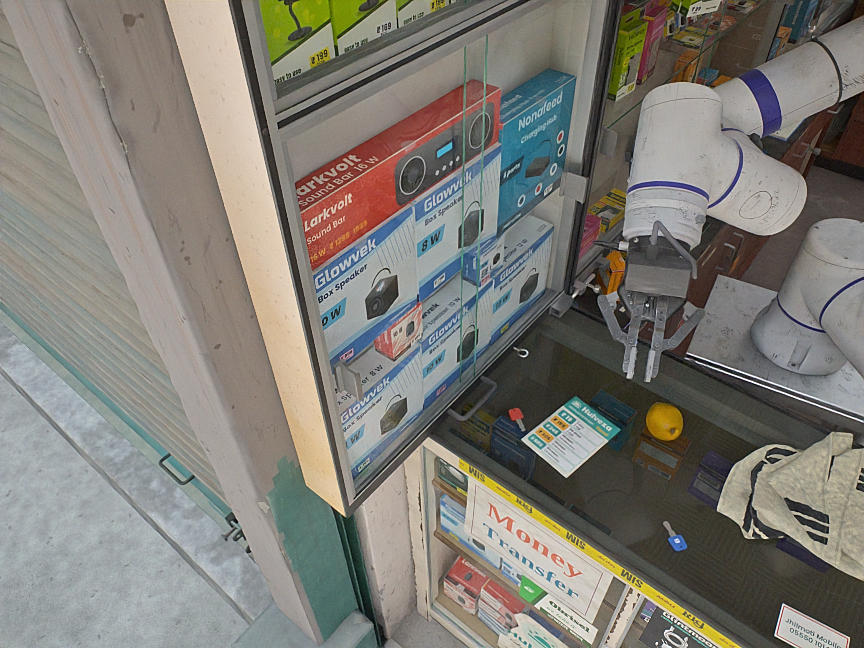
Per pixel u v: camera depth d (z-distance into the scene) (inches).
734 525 40.96
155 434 81.98
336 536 50.08
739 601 37.61
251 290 30.38
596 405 47.84
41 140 45.88
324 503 46.11
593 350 51.72
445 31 27.49
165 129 23.88
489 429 46.47
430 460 51.83
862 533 39.25
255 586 75.83
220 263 28.75
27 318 96.22
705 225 73.31
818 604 37.42
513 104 38.88
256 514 42.50
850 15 131.44
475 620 68.60
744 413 47.11
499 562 56.34
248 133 22.80
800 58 36.10
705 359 55.72
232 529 77.53
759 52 72.66
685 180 30.82
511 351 50.48
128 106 22.41
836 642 35.78
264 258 27.58
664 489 42.84
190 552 79.19
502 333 49.30
